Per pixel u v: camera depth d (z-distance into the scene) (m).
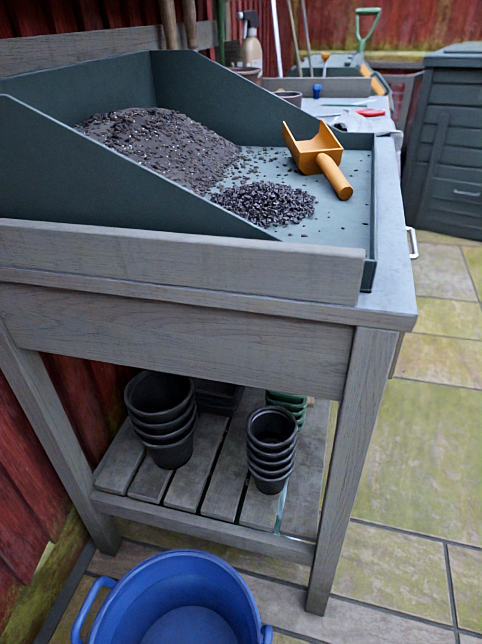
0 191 0.489
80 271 0.493
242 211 0.597
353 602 0.977
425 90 2.152
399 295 0.440
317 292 0.426
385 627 0.932
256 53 1.336
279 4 2.509
